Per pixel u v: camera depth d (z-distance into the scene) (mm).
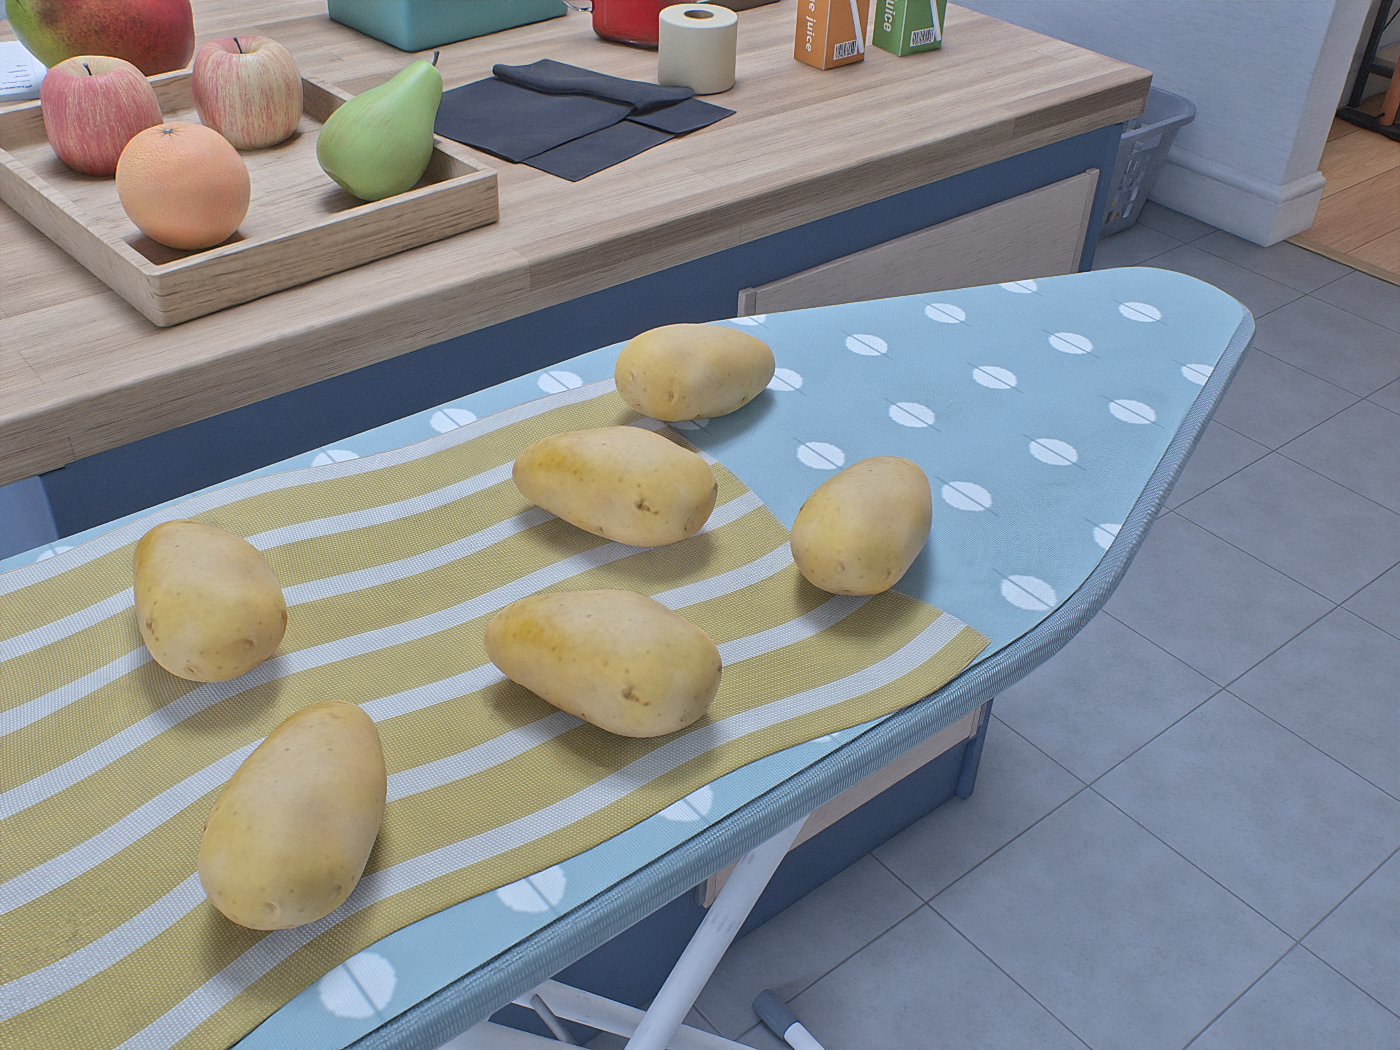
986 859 1663
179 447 781
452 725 586
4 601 640
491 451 755
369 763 513
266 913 472
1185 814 1733
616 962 1380
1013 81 1185
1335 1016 1506
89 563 664
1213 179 3142
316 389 821
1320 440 2453
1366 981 1544
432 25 1185
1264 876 1658
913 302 914
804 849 1548
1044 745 1821
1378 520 2262
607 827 545
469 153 1012
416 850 533
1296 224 3138
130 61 1029
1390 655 1992
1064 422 801
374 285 840
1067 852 1676
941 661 630
